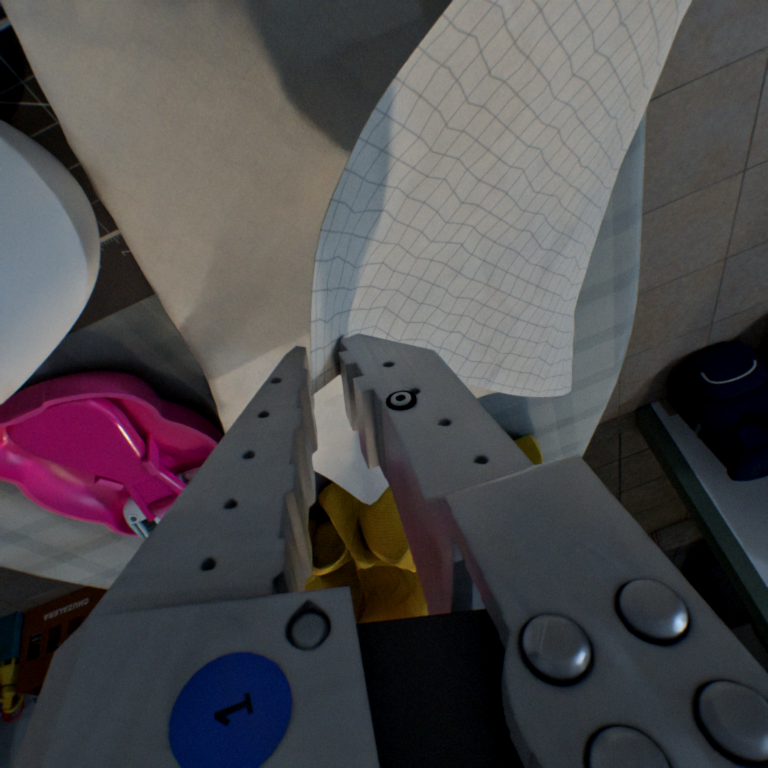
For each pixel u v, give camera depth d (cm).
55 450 20.8
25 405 18.9
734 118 127.5
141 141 12.0
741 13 109.0
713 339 197.6
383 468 10.8
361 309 12.6
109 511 25.3
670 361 202.0
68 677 5.6
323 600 6.0
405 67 8.6
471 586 7.2
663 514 334.1
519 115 11.0
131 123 11.7
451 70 9.2
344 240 10.4
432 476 8.1
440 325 14.7
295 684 5.3
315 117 12.9
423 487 7.9
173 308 15.4
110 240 15.9
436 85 9.2
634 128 14.6
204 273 14.7
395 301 13.4
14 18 10.1
